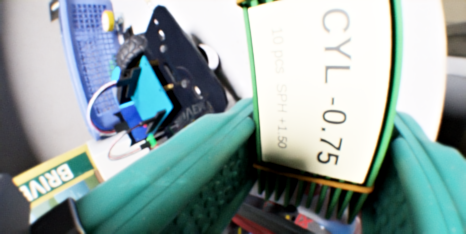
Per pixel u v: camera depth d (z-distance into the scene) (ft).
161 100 0.405
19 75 0.710
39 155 0.867
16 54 0.660
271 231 0.266
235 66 0.452
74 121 1.127
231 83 0.484
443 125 0.940
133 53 0.438
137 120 0.562
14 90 0.688
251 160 0.180
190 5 0.456
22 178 0.535
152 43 0.404
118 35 0.874
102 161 0.619
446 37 0.256
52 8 0.775
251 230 0.328
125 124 0.525
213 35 0.454
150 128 0.463
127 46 0.439
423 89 0.181
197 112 0.390
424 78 0.174
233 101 0.505
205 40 0.479
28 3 0.629
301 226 0.237
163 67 0.411
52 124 0.969
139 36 0.443
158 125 0.472
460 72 0.738
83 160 0.875
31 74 0.794
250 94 0.457
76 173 0.829
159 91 0.395
